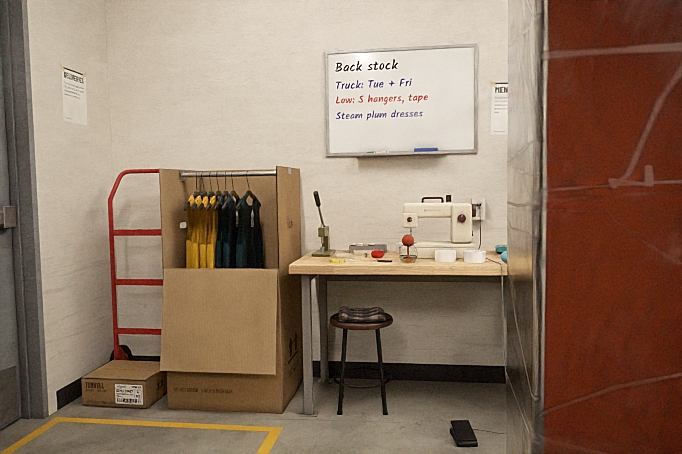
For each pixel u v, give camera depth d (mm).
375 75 3185
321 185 3283
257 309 2775
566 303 68
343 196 3269
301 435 2584
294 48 3250
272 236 3315
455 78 3123
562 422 69
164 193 2886
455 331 3231
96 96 3298
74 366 3073
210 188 3348
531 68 70
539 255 69
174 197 3002
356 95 3208
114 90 3424
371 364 3312
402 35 3158
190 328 2816
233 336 2779
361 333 3310
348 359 3332
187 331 2816
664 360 67
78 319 3112
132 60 3395
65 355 2996
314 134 3268
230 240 2976
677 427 67
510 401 89
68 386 3015
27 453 2452
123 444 2523
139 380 2921
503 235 3155
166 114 3388
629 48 65
